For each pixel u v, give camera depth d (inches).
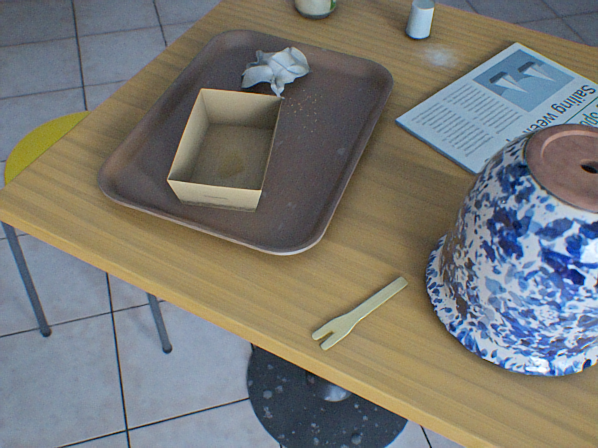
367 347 23.74
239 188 28.76
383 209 28.42
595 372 23.35
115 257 26.17
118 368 54.52
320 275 25.89
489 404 22.38
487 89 34.10
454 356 23.61
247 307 24.75
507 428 21.82
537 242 19.26
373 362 23.34
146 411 51.98
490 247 20.59
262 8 39.34
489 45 37.40
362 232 27.49
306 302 24.99
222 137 31.02
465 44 37.39
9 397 52.41
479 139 31.37
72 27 88.85
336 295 25.26
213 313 24.61
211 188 26.42
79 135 31.06
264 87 33.83
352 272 26.04
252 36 35.98
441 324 24.51
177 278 25.57
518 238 19.63
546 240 19.10
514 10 95.56
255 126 31.49
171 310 58.50
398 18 39.06
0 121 75.21
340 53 34.89
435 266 25.24
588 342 21.98
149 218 27.64
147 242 26.75
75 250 26.77
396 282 25.64
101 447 49.91
